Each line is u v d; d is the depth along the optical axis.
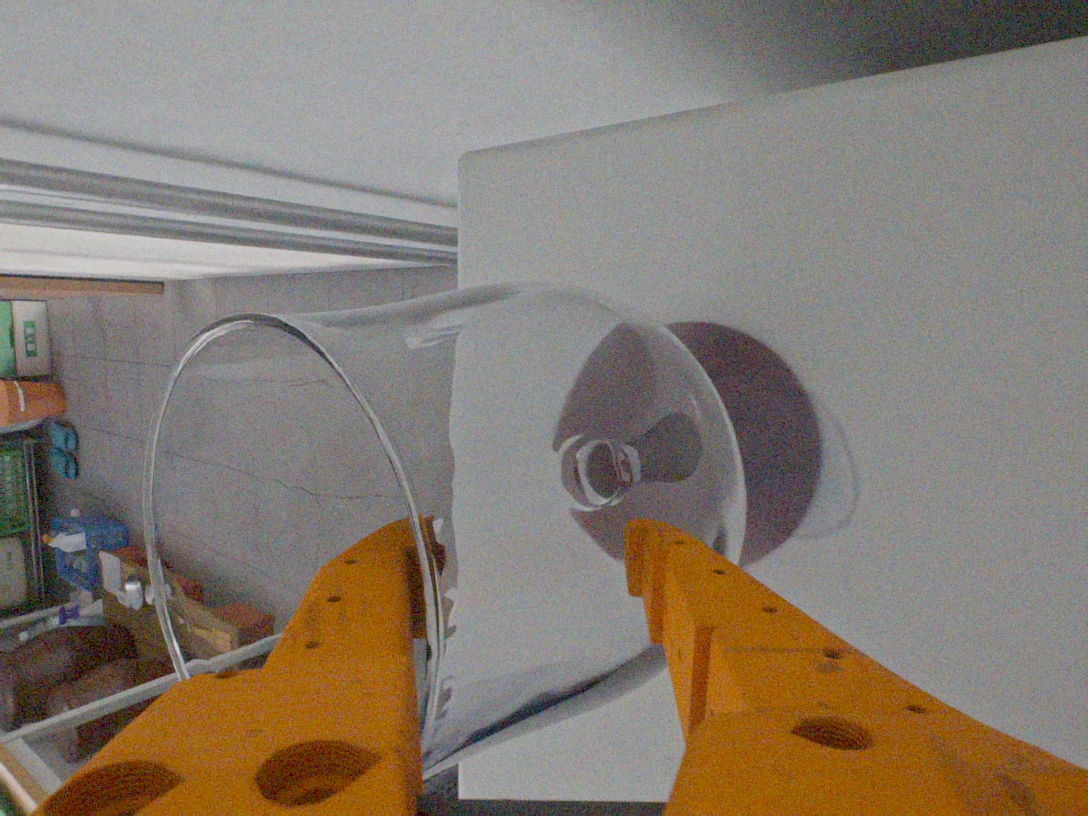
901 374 0.190
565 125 0.469
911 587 0.193
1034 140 0.168
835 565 0.205
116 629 2.686
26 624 3.481
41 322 3.252
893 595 0.196
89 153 0.566
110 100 0.427
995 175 0.173
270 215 0.634
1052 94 0.165
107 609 2.828
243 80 0.388
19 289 2.218
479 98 0.414
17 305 3.175
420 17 0.304
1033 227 0.169
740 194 0.212
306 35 0.325
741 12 0.296
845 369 0.199
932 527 0.189
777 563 0.216
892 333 0.190
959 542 0.185
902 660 0.196
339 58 0.353
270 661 0.071
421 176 0.641
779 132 0.204
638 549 0.107
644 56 0.346
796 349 0.206
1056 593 0.173
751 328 0.214
